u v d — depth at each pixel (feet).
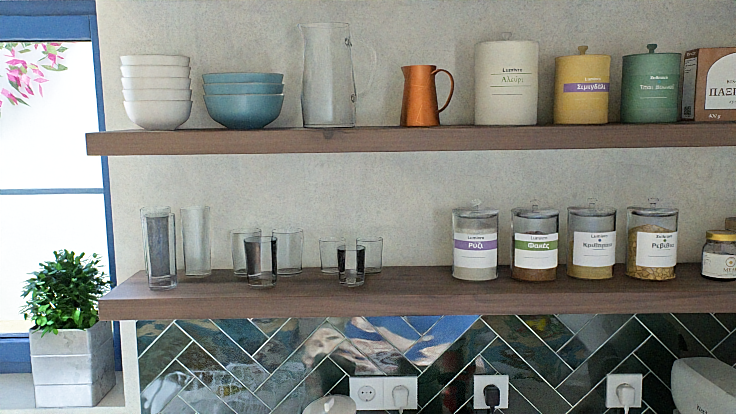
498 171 5.067
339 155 5.049
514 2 4.882
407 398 5.197
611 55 4.939
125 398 5.340
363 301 4.336
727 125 4.166
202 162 5.058
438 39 4.921
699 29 4.912
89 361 5.286
